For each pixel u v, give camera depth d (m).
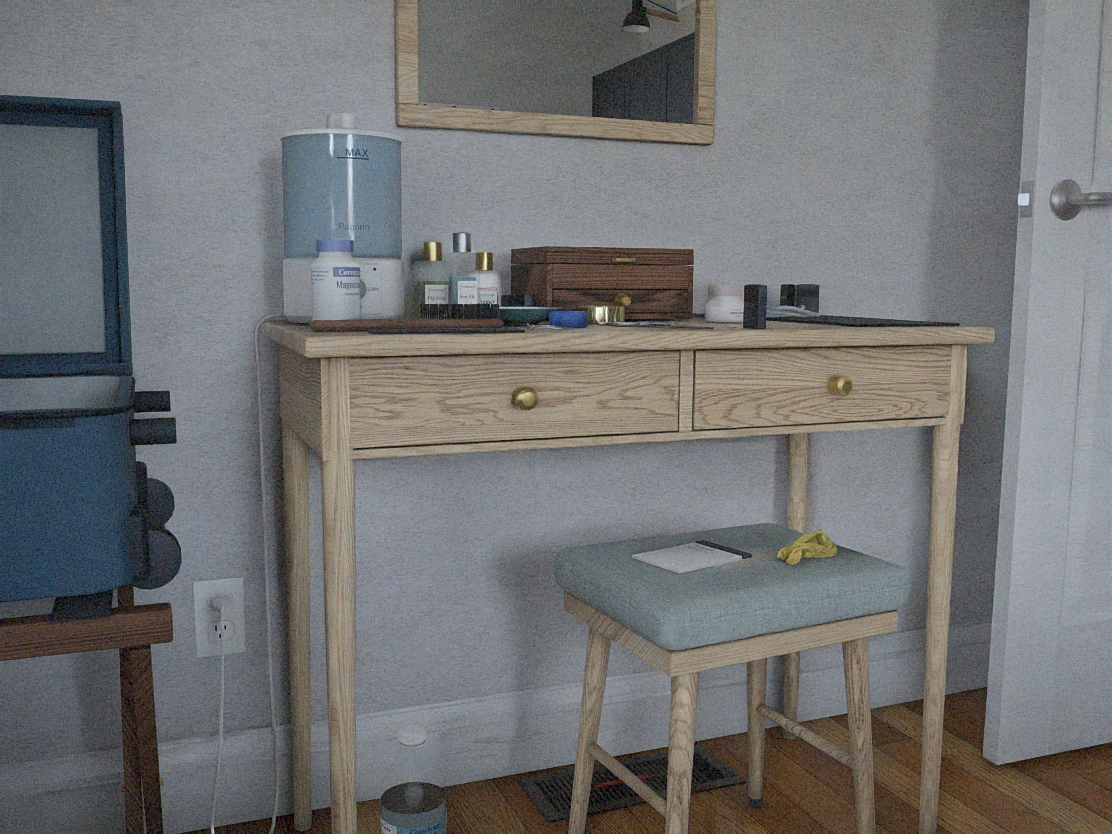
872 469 1.902
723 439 1.774
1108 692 1.767
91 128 1.313
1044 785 1.656
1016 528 1.649
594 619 1.327
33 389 1.217
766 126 1.728
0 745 1.404
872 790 1.351
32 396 1.218
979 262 1.935
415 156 1.516
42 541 0.928
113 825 1.458
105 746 1.456
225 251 1.434
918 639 1.985
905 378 1.376
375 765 1.595
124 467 0.965
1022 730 1.710
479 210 1.562
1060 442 1.657
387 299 1.311
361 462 1.543
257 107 1.425
